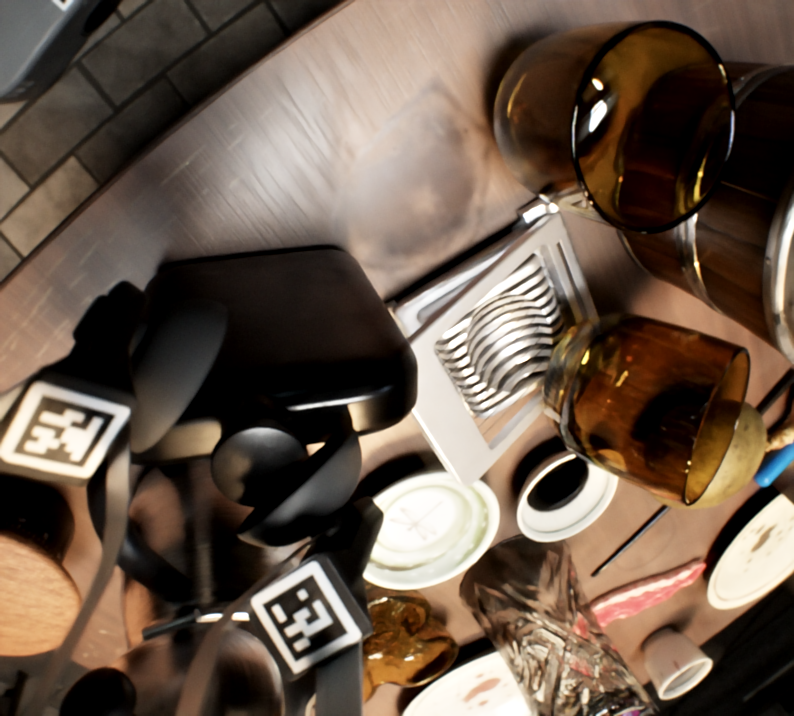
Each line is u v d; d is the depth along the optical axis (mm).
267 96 211
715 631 585
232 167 221
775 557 525
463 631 420
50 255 214
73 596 227
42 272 216
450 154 244
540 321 271
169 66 787
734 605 521
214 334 110
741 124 196
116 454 92
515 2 218
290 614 104
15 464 80
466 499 333
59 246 213
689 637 567
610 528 409
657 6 233
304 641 102
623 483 387
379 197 244
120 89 779
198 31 773
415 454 319
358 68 216
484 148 247
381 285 265
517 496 360
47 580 216
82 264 220
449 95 231
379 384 140
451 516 339
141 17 738
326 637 102
